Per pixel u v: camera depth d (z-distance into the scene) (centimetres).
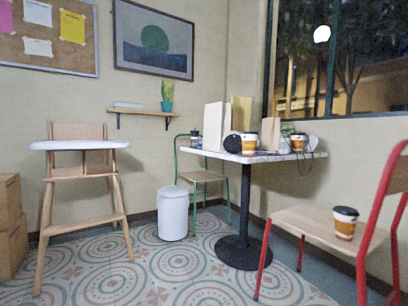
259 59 178.0
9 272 107.3
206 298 98.2
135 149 175.6
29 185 140.6
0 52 125.5
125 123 169.1
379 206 56.3
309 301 97.8
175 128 193.0
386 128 99.7
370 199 106.5
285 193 154.2
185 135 192.7
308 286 107.5
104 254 131.5
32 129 138.3
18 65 129.9
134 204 180.2
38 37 134.0
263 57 180.2
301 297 100.1
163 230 148.8
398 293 80.3
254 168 183.4
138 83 171.1
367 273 108.2
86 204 160.3
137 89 171.2
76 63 146.2
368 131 106.2
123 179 173.0
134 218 180.4
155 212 190.2
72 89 147.6
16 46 128.9
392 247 80.7
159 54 176.5
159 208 150.0
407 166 60.5
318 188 131.2
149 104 177.8
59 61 141.0
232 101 124.7
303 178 140.4
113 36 155.7
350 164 114.2
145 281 108.5
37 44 134.0
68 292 100.0
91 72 151.6
